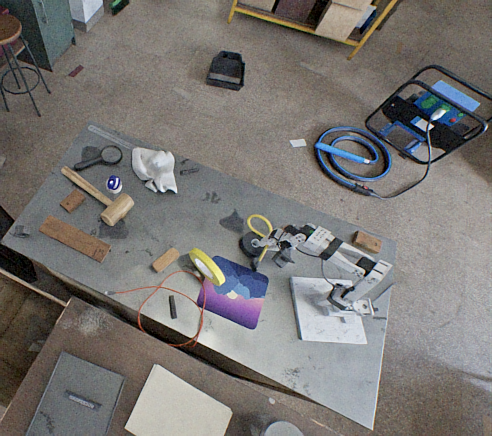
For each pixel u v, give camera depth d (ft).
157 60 8.196
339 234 2.869
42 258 2.734
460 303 5.566
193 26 8.824
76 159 3.192
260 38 8.637
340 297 2.225
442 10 9.312
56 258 2.736
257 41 8.581
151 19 8.935
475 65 8.281
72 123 7.236
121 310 3.919
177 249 2.786
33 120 7.260
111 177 2.970
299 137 7.145
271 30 8.794
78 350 2.115
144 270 2.699
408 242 6.059
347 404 2.285
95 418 1.940
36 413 1.938
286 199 3.021
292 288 2.617
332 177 6.579
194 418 1.935
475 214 6.345
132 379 2.044
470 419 4.804
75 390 2.004
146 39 8.554
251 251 2.693
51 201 2.979
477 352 5.219
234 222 2.908
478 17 9.188
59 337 2.149
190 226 2.884
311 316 2.499
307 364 2.397
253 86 7.831
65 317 2.206
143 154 3.191
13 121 7.239
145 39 8.554
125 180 3.091
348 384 2.341
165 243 2.809
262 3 8.210
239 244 2.814
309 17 8.216
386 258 2.775
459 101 5.815
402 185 6.622
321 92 7.772
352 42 7.903
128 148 3.257
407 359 5.158
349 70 8.130
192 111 7.443
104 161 3.130
